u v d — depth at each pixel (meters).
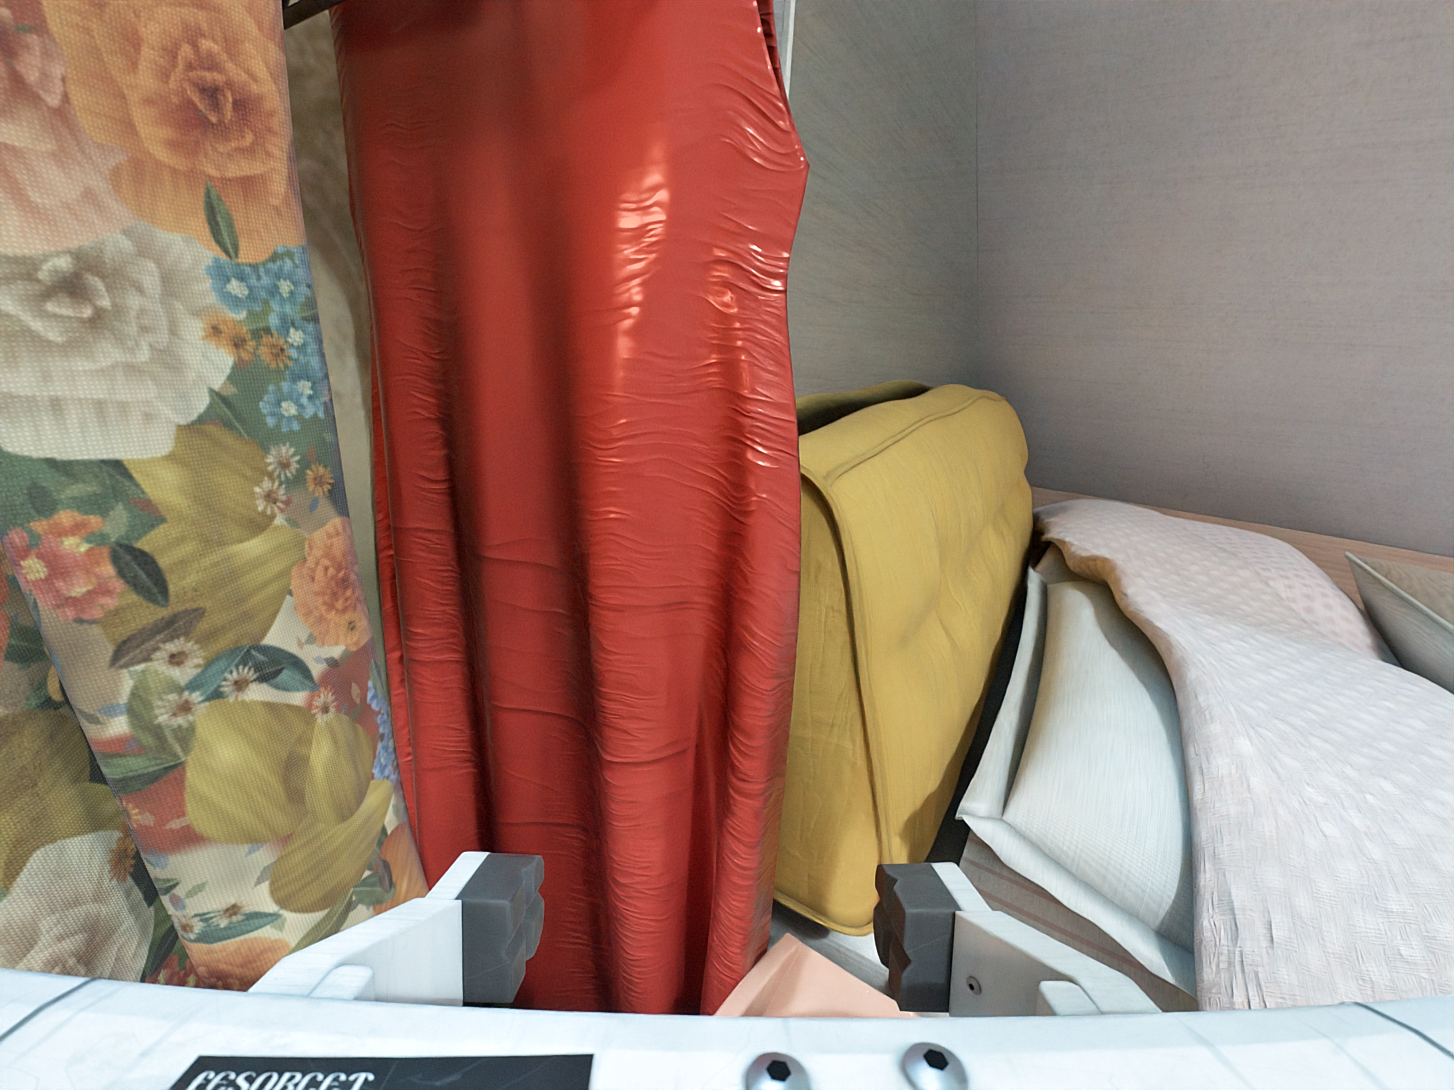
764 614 0.342
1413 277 0.791
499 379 0.373
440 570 0.484
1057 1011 0.067
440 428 0.429
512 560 0.417
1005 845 0.422
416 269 0.385
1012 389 1.348
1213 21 0.661
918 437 0.590
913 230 0.738
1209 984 0.359
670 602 0.372
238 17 0.210
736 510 0.335
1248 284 0.911
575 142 0.294
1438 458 1.010
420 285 0.389
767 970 0.458
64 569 0.194
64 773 0.218
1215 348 1.034
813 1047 0.054
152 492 0.208
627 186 0.286
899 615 0.458
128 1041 0.050
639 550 0.352
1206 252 0.898
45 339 0.177
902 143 0.642
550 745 0.475
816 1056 0.053
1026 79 0.804
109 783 0.221
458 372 0.389
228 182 0.219
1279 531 1.347
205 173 0.211
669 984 0.491
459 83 0.323
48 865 0.209
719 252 0.289
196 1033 0.052
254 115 0.222
